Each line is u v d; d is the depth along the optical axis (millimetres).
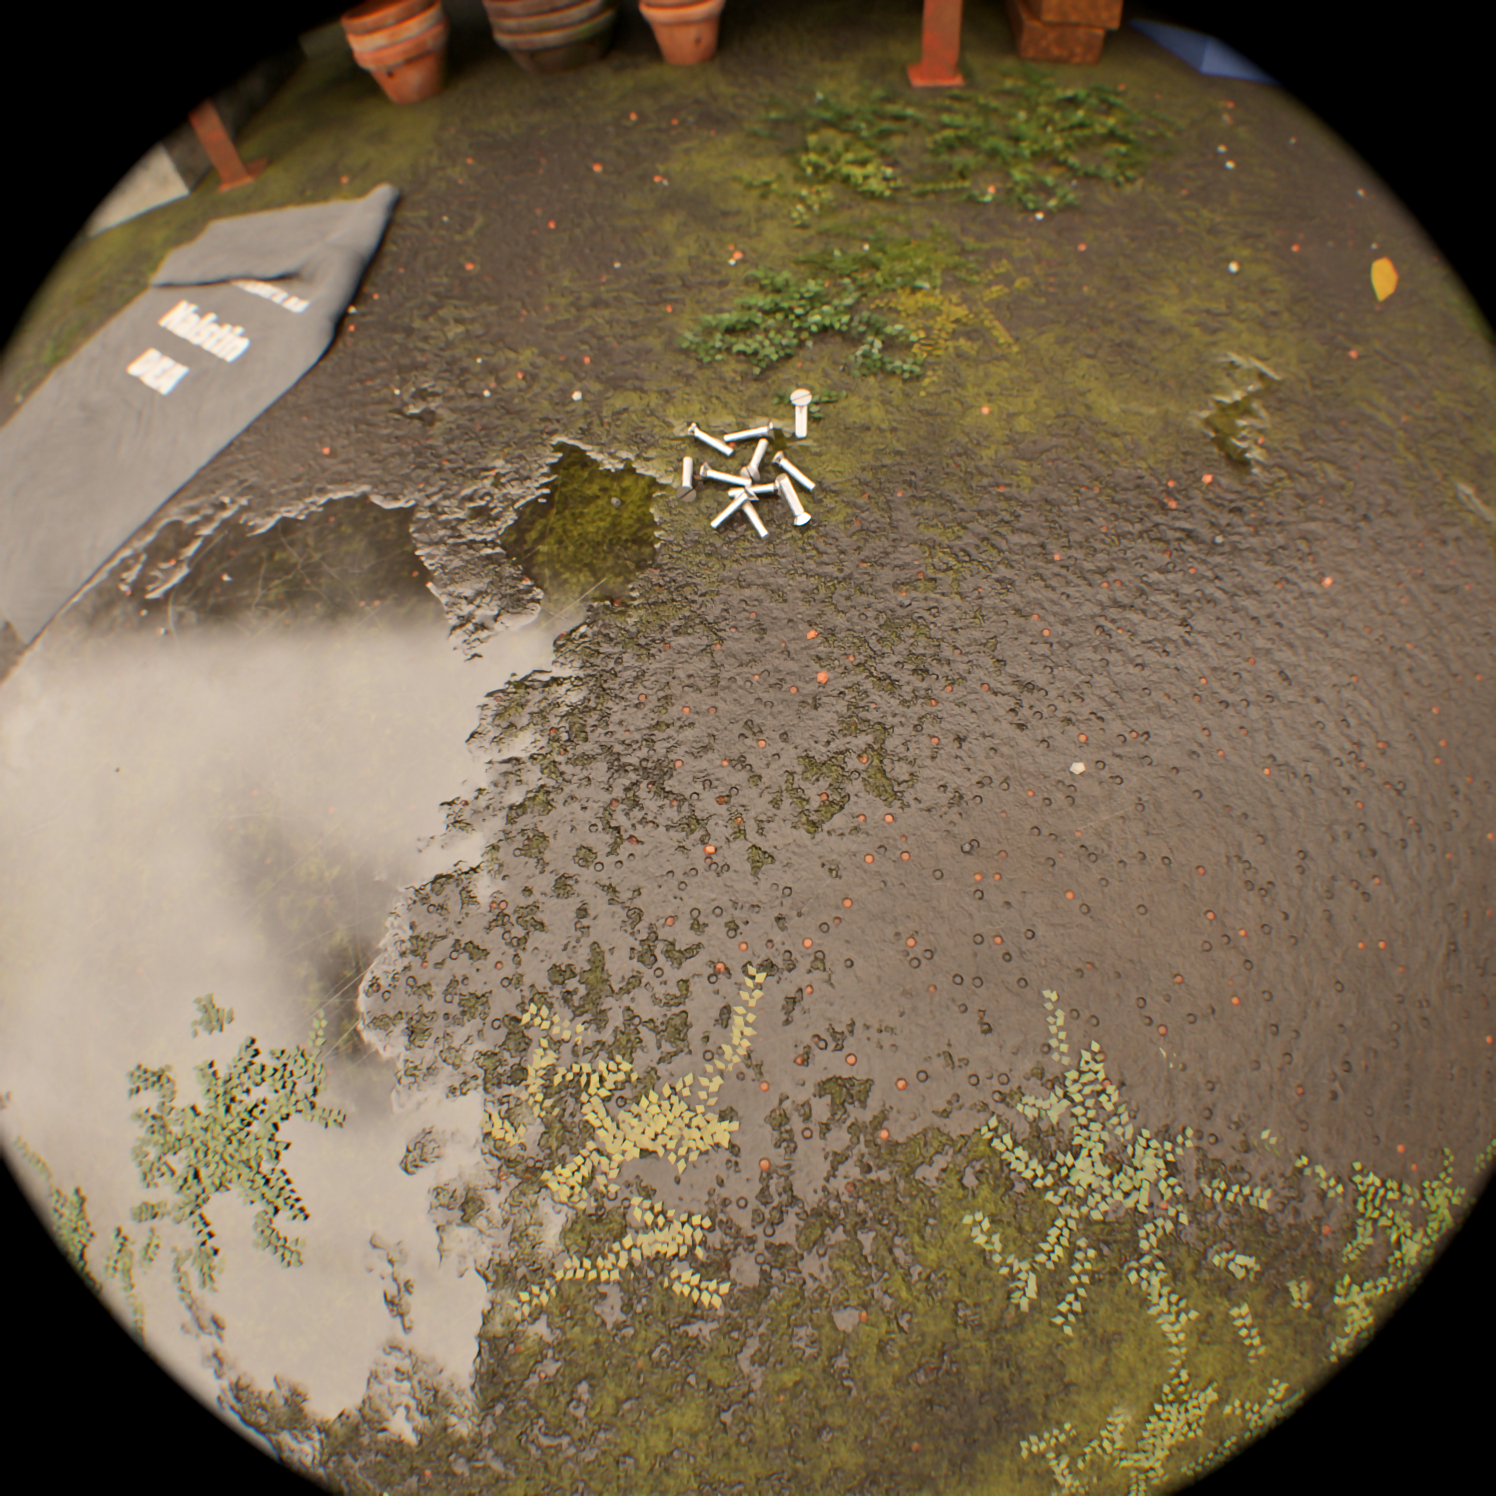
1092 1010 368
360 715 472
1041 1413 298
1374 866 381
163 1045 395
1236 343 545
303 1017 397
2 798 473
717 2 736
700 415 551
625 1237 343
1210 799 405
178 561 544
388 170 762
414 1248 347
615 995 390
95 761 477
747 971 390
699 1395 313
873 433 530
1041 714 433
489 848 428
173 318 687
